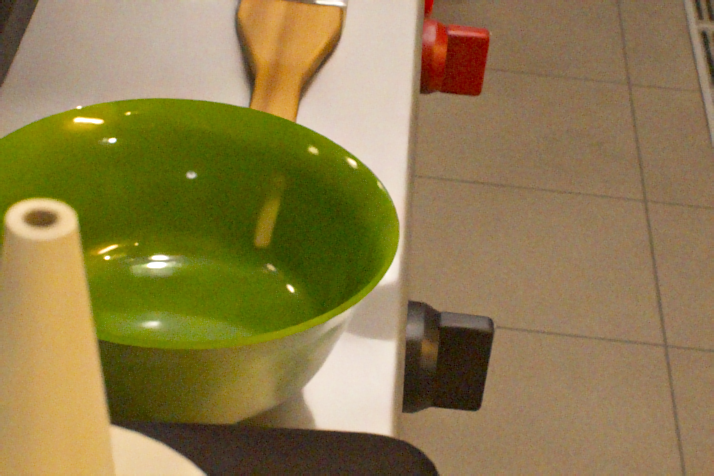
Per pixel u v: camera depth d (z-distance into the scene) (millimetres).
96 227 522
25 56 651
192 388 449
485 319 673
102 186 521
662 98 2534
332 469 298
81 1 689
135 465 208
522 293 2118
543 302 2107
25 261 171
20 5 648
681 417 1957
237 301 517
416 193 2274
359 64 669
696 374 2022
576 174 2347
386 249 473
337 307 448
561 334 2059
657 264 2194
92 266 521
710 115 2500
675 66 2615
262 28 666
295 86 634
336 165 510
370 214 493
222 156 525
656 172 2369
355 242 496
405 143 626
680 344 2065
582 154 2389
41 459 181
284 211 521
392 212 486
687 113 2505
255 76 645
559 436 1912
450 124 2421
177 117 523
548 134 2424
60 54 654
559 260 2181
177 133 524
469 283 2124
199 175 527
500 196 2286
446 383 682
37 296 173
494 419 1924
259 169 523
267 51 653
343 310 449
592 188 2322
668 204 2308
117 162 521
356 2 710
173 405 454
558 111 2477
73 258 173
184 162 526
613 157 2390
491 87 2514
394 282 558
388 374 520
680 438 1928
